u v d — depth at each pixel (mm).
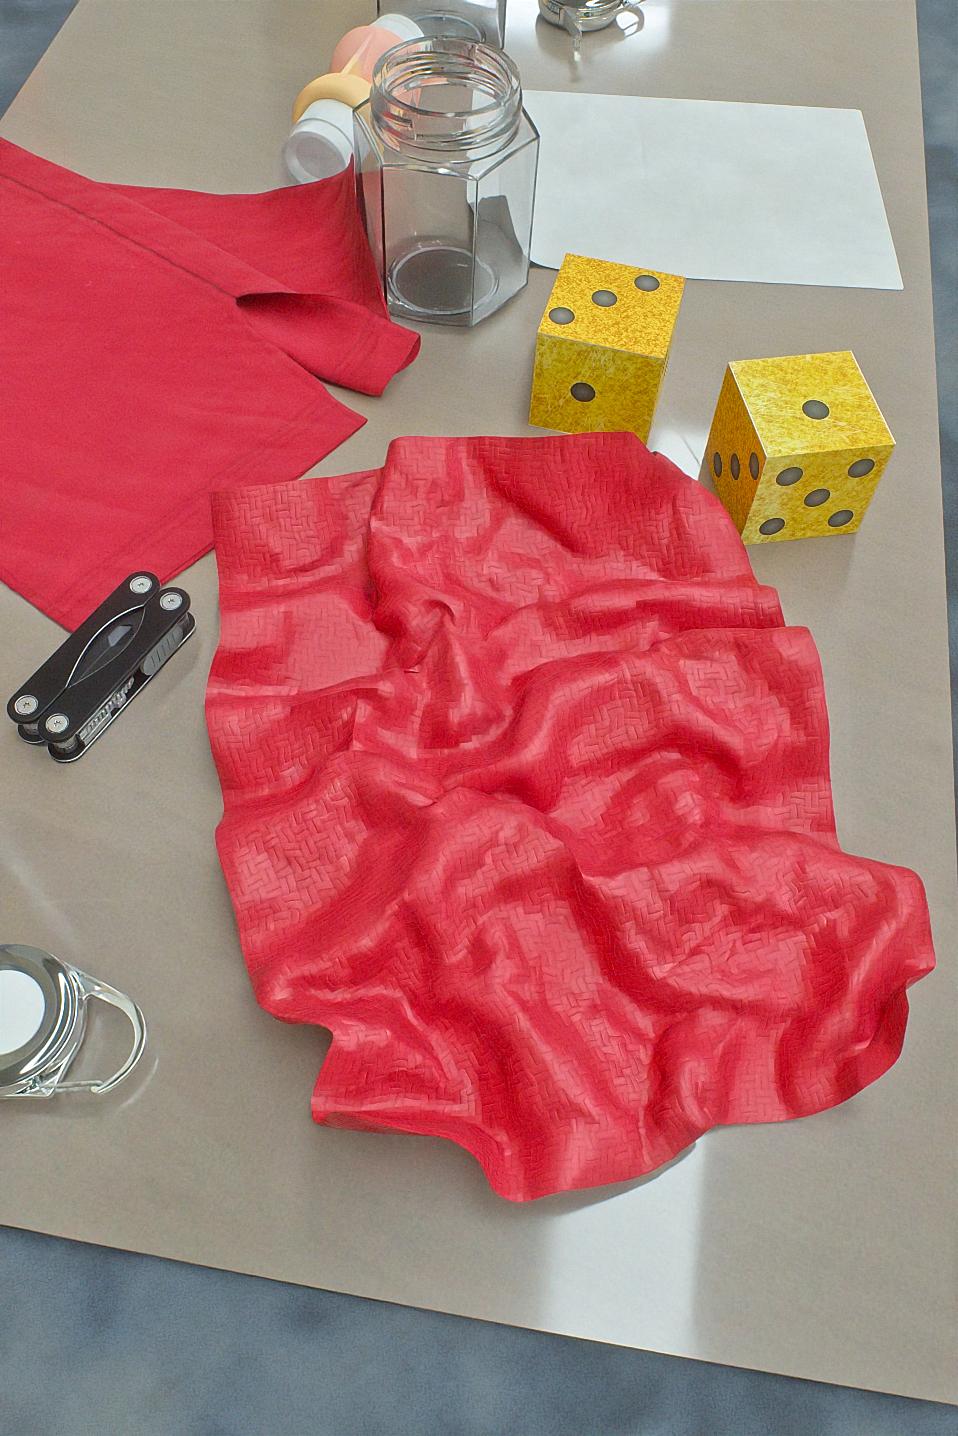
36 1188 365
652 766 421
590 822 418
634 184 626
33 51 681
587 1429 339
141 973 401
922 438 539
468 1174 371
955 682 475
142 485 507
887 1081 390
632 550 487
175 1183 367
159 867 420
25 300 562
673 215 614
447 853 380
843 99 674
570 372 505
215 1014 394
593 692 417
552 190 621
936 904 422
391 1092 371
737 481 494
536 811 403
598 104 662
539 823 395
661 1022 387
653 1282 357
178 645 465
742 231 609
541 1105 359
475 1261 358
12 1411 337
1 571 482
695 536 479
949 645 485
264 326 551
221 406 532
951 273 604
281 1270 355
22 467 510
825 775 427
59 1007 376
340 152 580
